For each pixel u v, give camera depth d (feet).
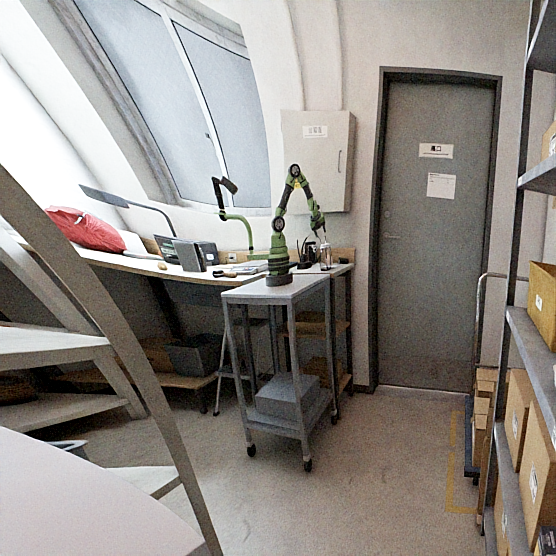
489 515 4.702
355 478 5.608
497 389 4.117
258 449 5.657
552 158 1.893
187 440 5.475
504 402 4.580
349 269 6.841
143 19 5.974
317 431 6.585
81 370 6.149
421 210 7.251
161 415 2.479
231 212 6.860
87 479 1.170
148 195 6.498
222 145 6.411
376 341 8.221
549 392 2.008
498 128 6.246
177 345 6.290
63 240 2.066
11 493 1.141
